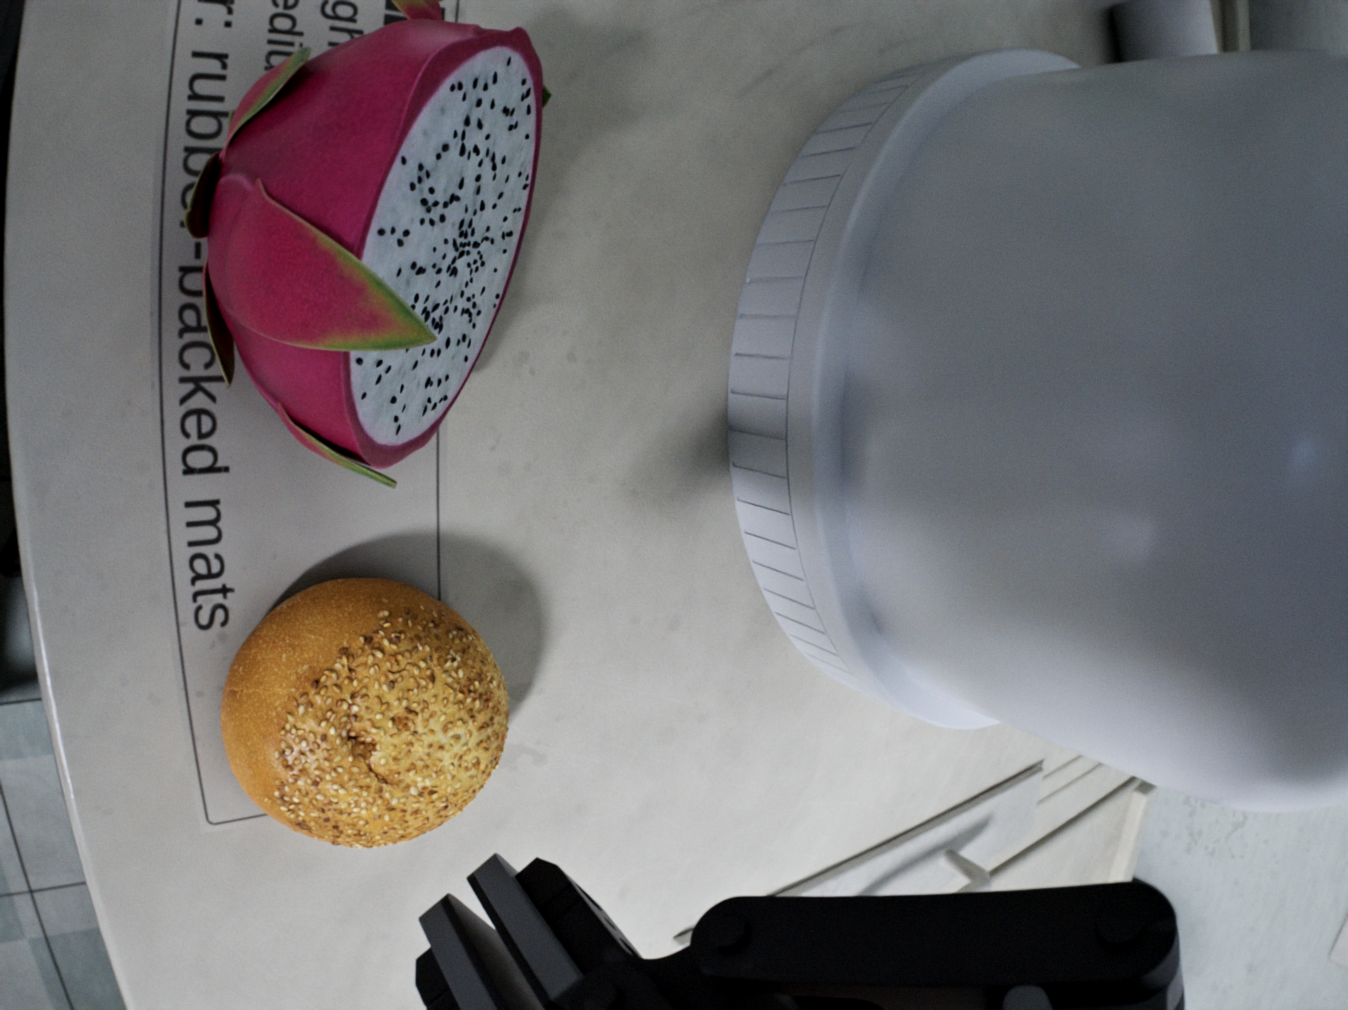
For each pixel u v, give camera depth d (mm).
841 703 338
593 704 266
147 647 185
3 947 945
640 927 300
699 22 238
